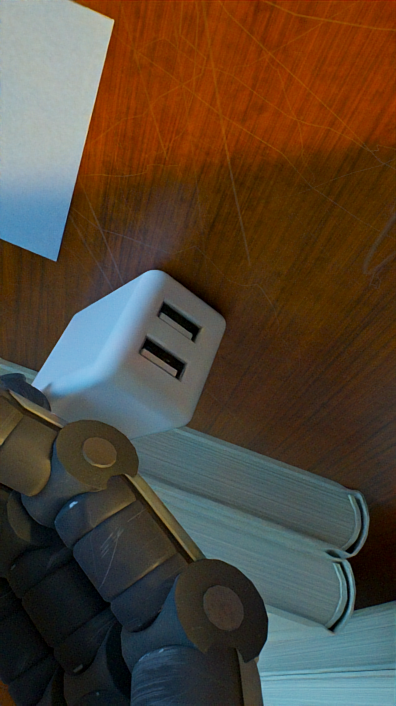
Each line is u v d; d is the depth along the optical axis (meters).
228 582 0.093
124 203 0.135
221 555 0.205
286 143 0.110
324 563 0.214
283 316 0.152
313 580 0.209
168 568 0.090
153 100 0.110
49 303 0.178
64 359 0.149
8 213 0.148
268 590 0.202
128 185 0.130
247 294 0.149
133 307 0.139
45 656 0.115
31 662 0.113
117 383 0.128
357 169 0.110
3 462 0.096
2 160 0.133
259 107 0.105
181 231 0.137
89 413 0.144
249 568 0.205
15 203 0.144
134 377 0.129
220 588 0.091
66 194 0.137
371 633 0.260
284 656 0.351
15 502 0.111
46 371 0.154
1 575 0.114
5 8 0.102
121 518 0.093
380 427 0.185
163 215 0.134
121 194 0.132
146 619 0.088
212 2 0.093
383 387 0.166
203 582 0.091
